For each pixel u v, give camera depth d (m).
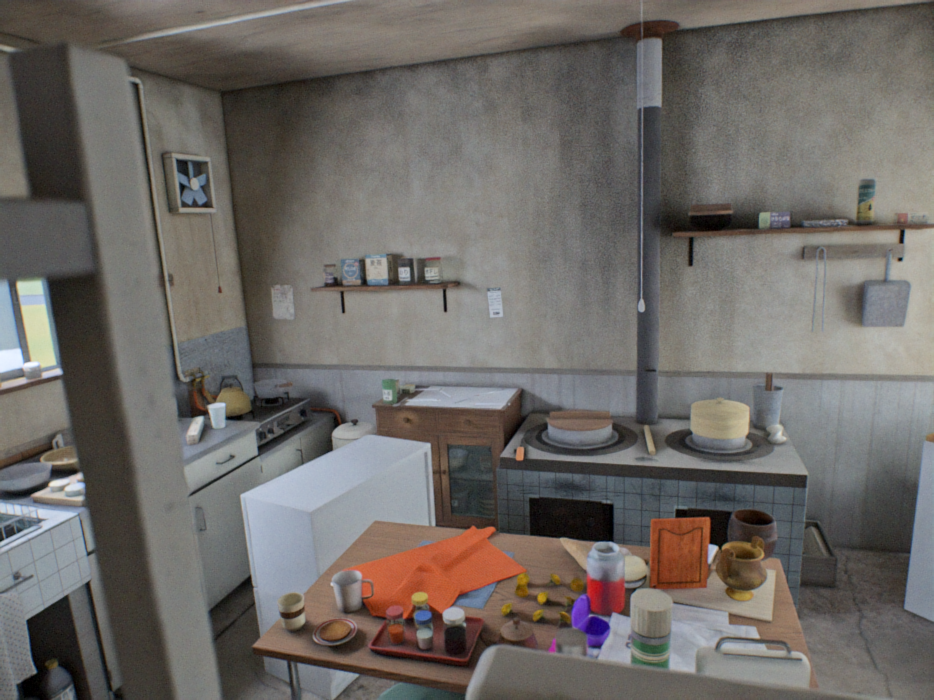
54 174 0.168
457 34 2.857
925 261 2.841
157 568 0.193
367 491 2.481
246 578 3.192
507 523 2.975
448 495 3.355
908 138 2.760
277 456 3.373
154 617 0.193
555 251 3.333
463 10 2.541
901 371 2.967
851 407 3.067
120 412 0.180
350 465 2.603
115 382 0.178
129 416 0.182
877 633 2.542
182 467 0.202
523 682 0.341
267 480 3.290
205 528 2.768
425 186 3.466
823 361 3.060
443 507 3.380
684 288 3.181
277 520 2.277
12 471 2.420
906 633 2.529
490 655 0.366
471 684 0.347
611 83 3.076
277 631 1.625
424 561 1.879
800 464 2.632
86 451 0.186
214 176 3.681
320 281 3.782
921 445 3.008
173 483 0.199
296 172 3.676
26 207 0.151
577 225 3.271
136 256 0.183
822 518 3.219
